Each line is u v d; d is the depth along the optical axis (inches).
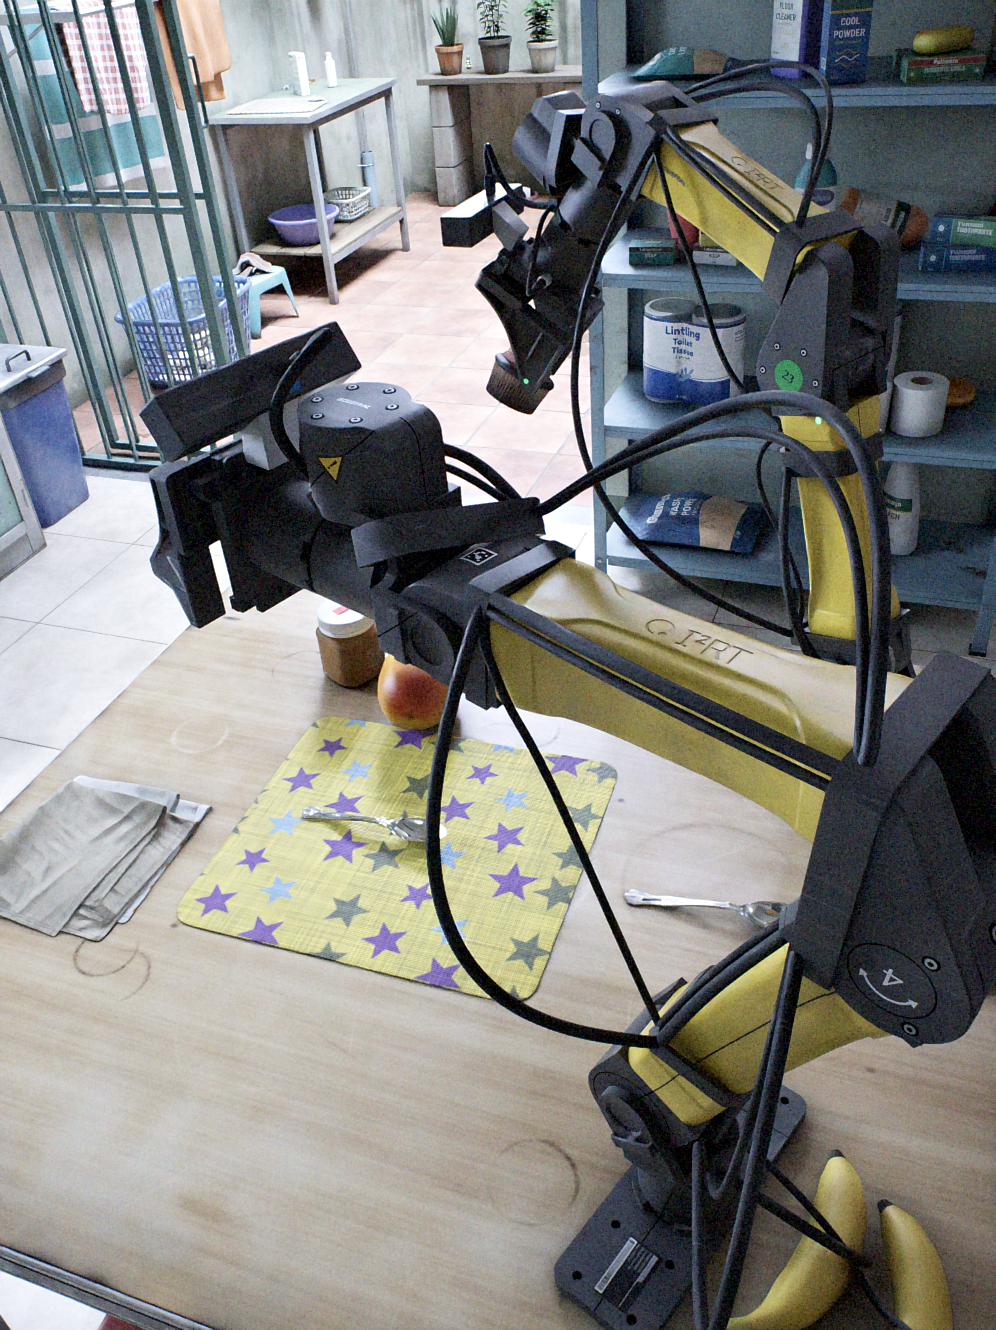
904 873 15.94
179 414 22.03
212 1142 30.69
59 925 37.45
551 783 21.41
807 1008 20.14
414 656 21.83
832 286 31.48
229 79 176.42
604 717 19.96
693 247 86.28
